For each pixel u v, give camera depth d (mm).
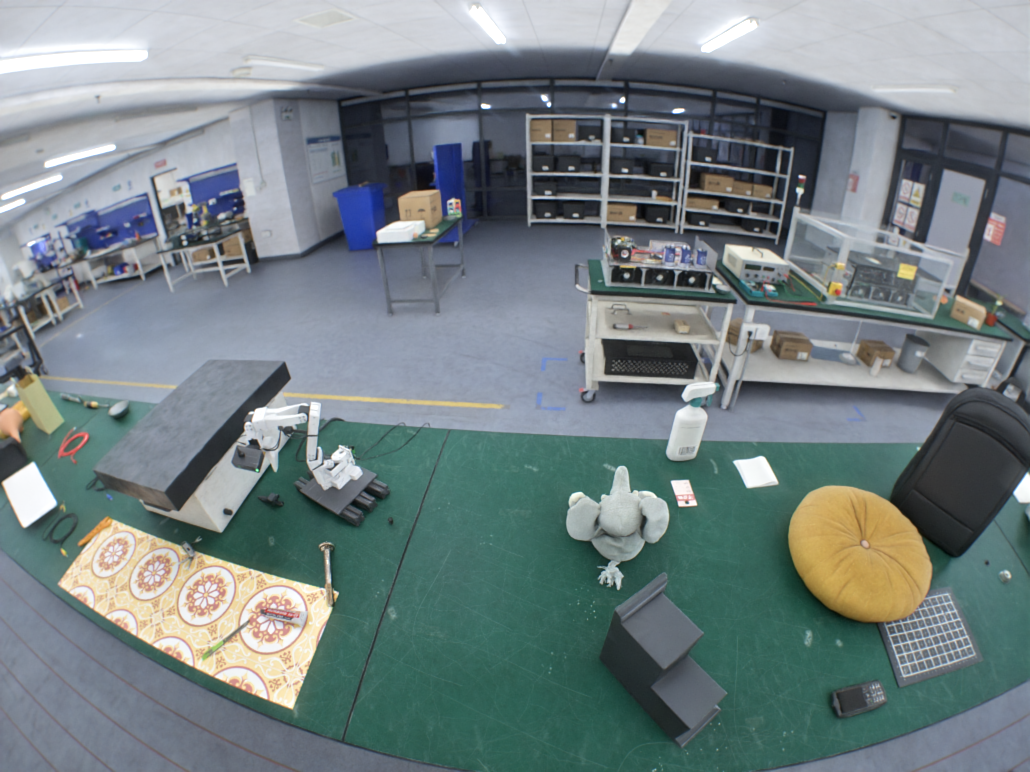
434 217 3919
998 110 1820
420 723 586
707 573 829
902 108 3377
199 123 4970
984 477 629
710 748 521
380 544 918
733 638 693
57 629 1115
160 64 1873
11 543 719
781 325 3715
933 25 1132
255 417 842
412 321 3836
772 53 2860
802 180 2318
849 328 3711
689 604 771
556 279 4700
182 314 4518
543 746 555
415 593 814
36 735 664
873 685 529
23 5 464
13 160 2064
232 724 1040
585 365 2853
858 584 645
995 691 415
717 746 522
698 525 942
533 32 3129
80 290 7094
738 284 2362
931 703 463
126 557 793
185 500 781
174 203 8599
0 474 918
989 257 4224
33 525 802
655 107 7628
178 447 841
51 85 1230
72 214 6456
